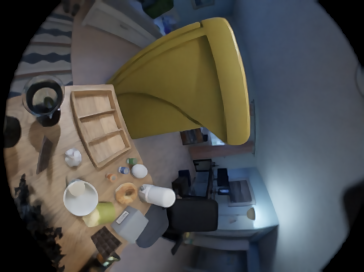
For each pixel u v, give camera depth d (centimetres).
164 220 78.1
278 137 140.4
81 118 16.4
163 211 81.2
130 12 43.4
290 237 52.7
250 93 207.2
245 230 128.2
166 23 108.6
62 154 11.4
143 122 60.2
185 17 128.6
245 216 152.1
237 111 38.4
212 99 40.8
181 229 72.1
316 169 48.4
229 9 97.7
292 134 97.6
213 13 117.6
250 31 103.3
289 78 75.3
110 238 12.5
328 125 32.3
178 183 176.1
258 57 129.8
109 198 22.1
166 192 31.6
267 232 120.8
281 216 100.0
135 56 38.3
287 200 96.5
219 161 320.4
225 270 144.8
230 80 33.7
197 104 43.8
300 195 68.1
